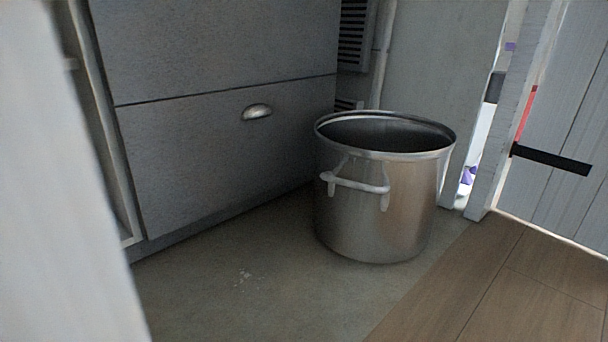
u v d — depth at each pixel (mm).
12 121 100
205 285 688
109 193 722
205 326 596
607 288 703
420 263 764
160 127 620
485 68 800
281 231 868
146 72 568
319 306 643
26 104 101
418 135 864
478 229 894
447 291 687
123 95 554
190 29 598
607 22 680
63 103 109
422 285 701
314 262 760
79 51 520
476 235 869
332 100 970
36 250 115
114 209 740
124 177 622
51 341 129
